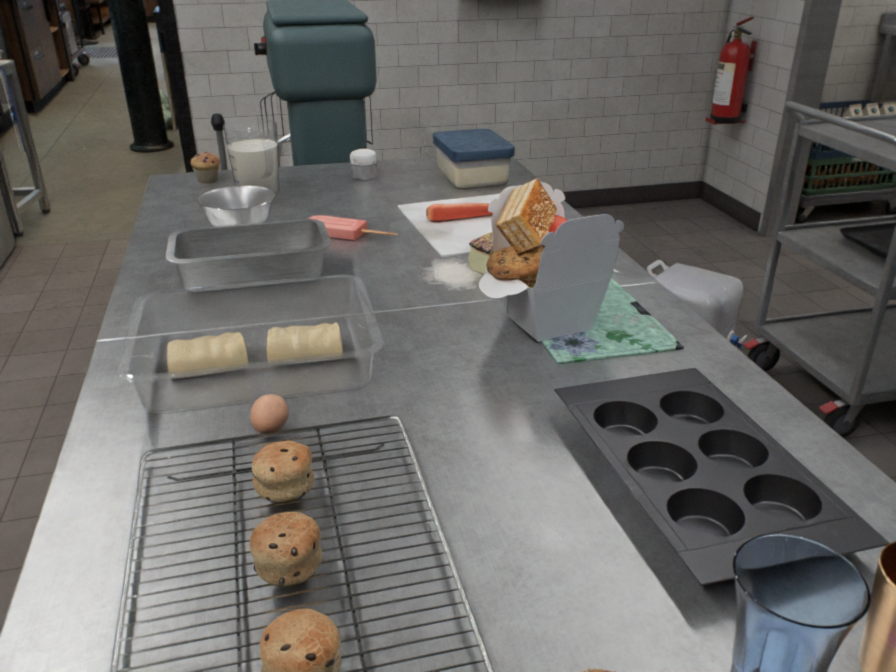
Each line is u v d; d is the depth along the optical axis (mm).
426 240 1532
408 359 1120
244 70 3763
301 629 619
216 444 920
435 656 670
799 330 2764
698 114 4403
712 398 968
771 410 1001
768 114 3945
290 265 1330
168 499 852
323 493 860
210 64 3718
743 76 3985
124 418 991
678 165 4517
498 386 1054
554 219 1170
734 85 3995
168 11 3575
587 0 3983
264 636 618
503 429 966
